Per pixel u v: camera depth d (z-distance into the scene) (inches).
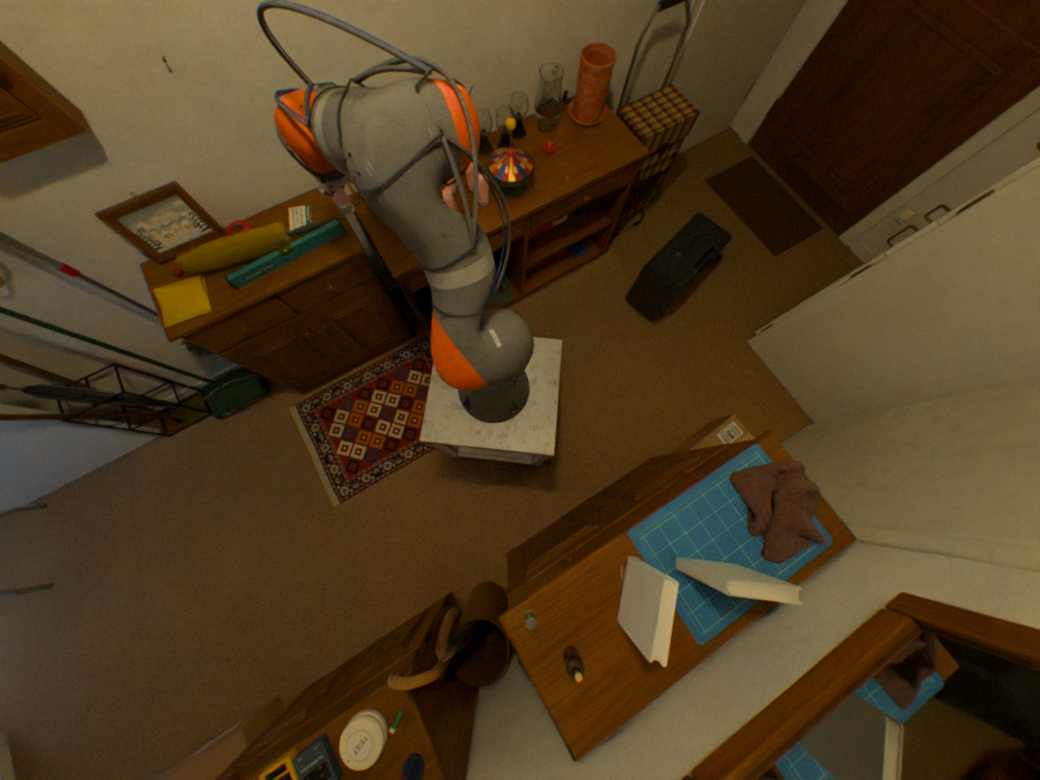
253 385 72.09
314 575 65.36
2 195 35.37
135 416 65.36
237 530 67.23
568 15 49.69
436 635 48.35
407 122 17.84
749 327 80.65
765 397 76.17
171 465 70.27
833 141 79.17
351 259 49.65
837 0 67.96
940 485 35.02
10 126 29.99
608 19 53.28
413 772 31.36
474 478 70.56
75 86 32.03
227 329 48.41
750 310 81.83
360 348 70.08
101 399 55.05
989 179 63.36
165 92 35.32
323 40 38.29
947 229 43.52
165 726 58.83
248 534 67.07
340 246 48.14
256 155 44.03
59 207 38.40
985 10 55.13
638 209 82.91
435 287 25.51
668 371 77.42
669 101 63.39
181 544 66.41
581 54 51.41
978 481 32.64
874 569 31.62
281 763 32.04
